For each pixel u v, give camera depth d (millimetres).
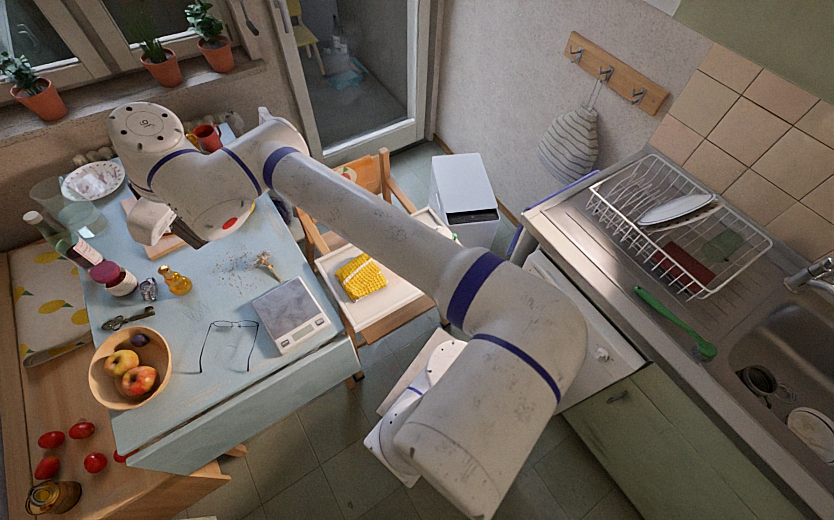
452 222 1729
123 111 585
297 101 1904
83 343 1342
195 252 1241
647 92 1271
